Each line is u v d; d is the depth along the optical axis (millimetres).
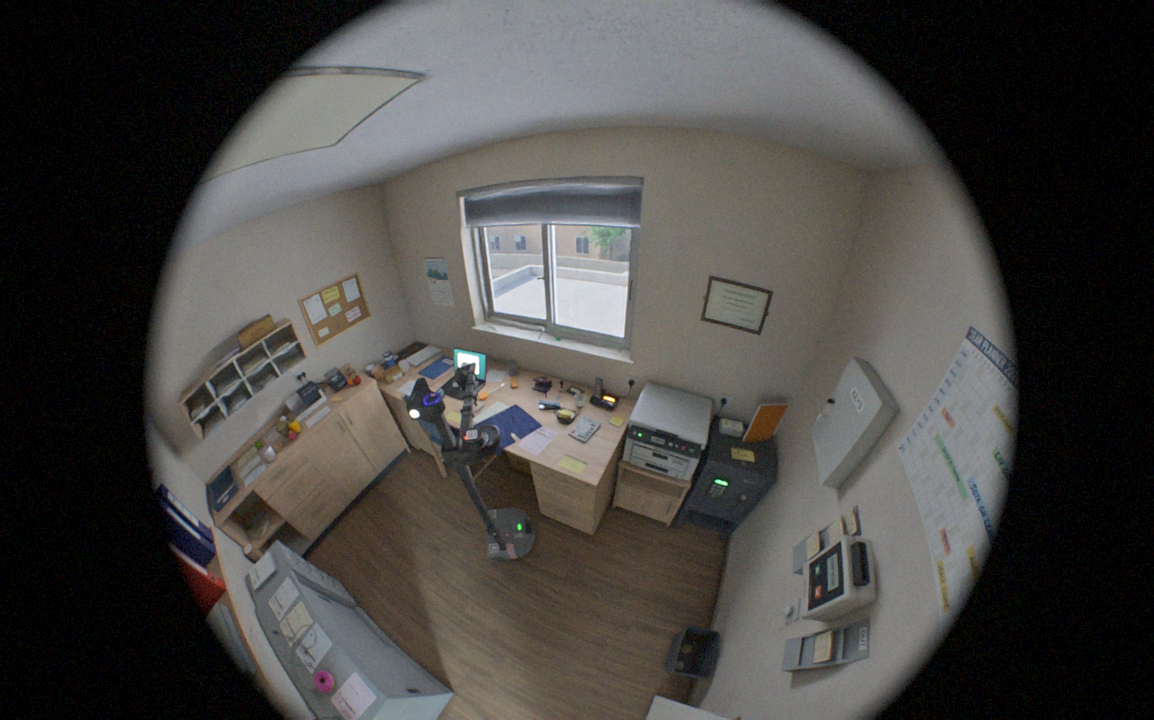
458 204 1632
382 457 2134
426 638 1240
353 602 1267
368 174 1256
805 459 1091
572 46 337
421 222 1829
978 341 221
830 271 975
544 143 1190
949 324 319
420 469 2319
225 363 890
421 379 984
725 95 494
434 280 2124
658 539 1862
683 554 1756
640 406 1586
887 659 212
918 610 212
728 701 677
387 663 842
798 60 208
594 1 181
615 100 681
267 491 1145
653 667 1171
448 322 2359
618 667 1188
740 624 1015
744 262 1173
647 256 1378
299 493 1396
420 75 348
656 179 1119
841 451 707
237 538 887
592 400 1893
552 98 665
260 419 1346
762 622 843
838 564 484
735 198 1016
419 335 2681
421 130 773
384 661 839
